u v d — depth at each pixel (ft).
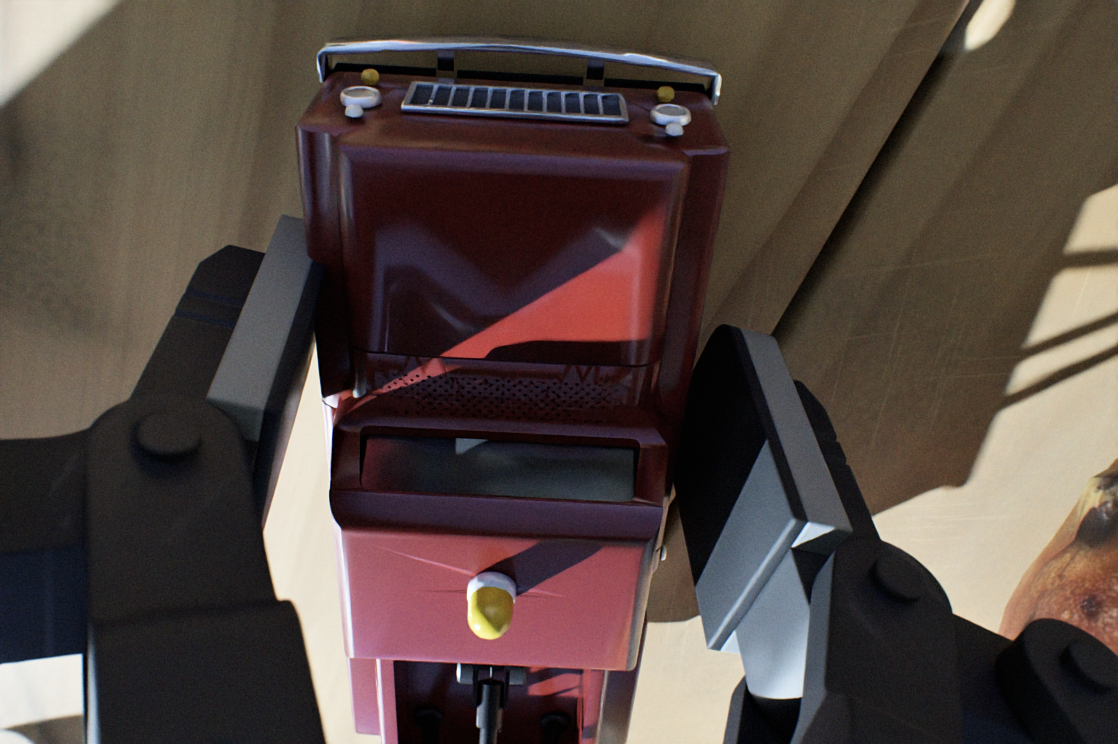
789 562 0.310
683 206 0.312
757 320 0.460
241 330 0.293
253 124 0.407
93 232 0.438
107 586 0.206
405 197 0.304
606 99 0.336
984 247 0.435
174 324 0.306
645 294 0.324
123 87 0.398
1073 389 0.480
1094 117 0.399
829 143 0.408
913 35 0.381
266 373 0.281
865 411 0.490
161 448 0.235
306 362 0.354
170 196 0.427
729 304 0.455
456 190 0.302
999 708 0.282
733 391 0.372
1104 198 0.420
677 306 0.344
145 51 0.389
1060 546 0.450
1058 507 0.527
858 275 0.445
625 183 0.300
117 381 0.487
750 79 0.392
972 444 0.502
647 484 0.344
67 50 0.390
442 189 0.302
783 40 0.383
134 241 0.440
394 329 0.333
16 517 0.231
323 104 0.322
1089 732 0.262
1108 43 0.382
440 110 0.315
